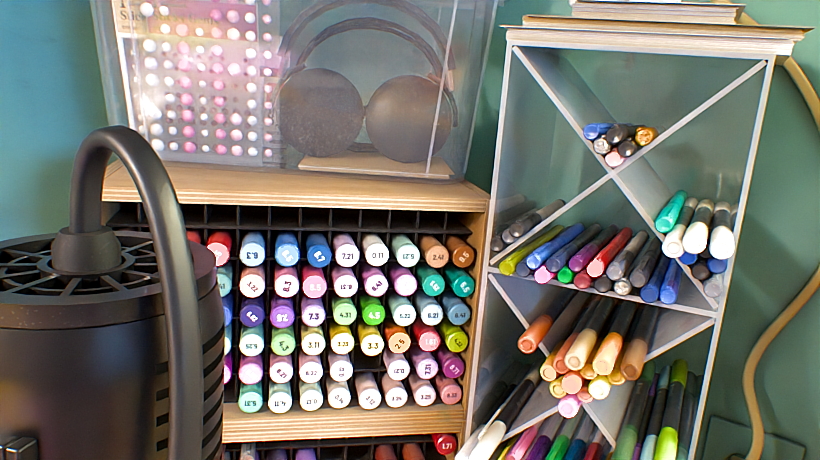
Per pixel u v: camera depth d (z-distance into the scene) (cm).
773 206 49.9
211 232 46.0
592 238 48.2
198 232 43.5
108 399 10.8
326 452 50.9
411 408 46.9
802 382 50.6
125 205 46.0
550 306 44.6
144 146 11.0
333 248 44.5
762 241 50.7
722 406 54.4
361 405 45.8
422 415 46.7
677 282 39.4
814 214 48.4
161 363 11.7
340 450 51.3
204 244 43.0
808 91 46.8
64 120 55.1
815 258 48.8
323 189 42.6
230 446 47.0
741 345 52.8
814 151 47.8
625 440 40.2
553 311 43.8
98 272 11.9
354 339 46.9
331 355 46.3
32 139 53.3
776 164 49.3
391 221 47.5
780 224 49.8
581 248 44.7
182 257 10.8
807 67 47.2
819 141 47.5
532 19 38.8
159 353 11.3
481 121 63.2
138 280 12.0
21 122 52.4
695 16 37.0
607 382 37.4
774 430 52.3
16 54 51.1
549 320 42.2
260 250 41.6
